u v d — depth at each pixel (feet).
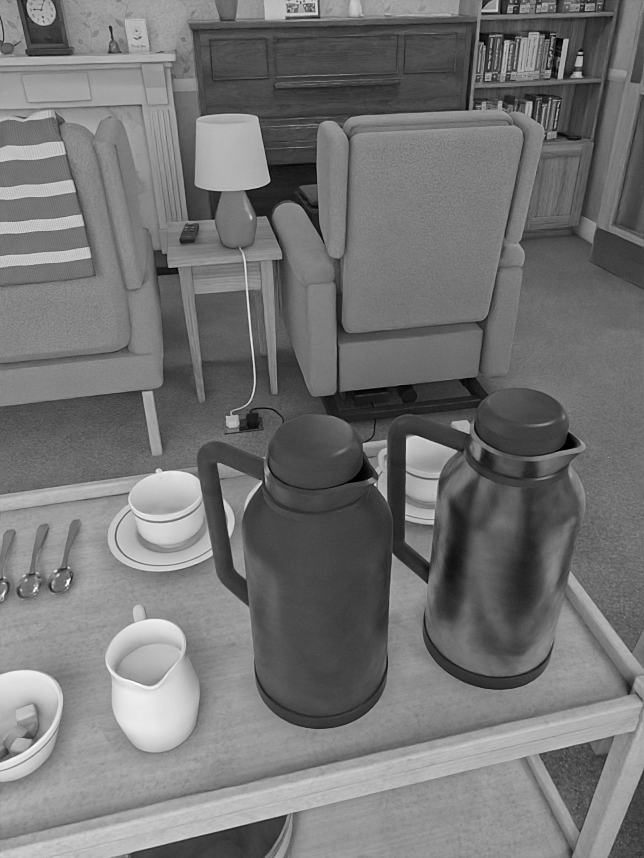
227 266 8.071
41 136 5.876
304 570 1.662
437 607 2.081
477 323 8.378
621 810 2.283
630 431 8.257
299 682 1.893
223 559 2.077
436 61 11.921
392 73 11.864
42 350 7.170
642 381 9.278
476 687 2.102
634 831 4.391
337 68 11.677
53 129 5.862
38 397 7.442
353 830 2.703
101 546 2.651
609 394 8.999
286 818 2.486
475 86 12.491
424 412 8.429
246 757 1.921
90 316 7.034
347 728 1.992
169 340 10.537
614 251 12.447
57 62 11.236
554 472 1.766
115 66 11.542
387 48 11.664
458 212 6.919
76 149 5.995
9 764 1.751
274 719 2.019
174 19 11.911
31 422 8.594
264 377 9.507
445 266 7.304
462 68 12.063
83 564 2.570
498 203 6.938
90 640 2.271
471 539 1.832
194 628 2.307
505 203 6.959
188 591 2.449
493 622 1.945
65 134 5.954
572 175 13.699
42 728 1.980
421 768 1.892
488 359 8.296
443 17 11.518
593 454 7.866
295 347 8.789
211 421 8.562
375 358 8.078
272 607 1.775
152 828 1.744
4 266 6.295
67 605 2.401
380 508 1.767
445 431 1.923
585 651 2.210
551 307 11.418
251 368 9.735
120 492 2.912
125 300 7.088
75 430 8.427
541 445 1.714
